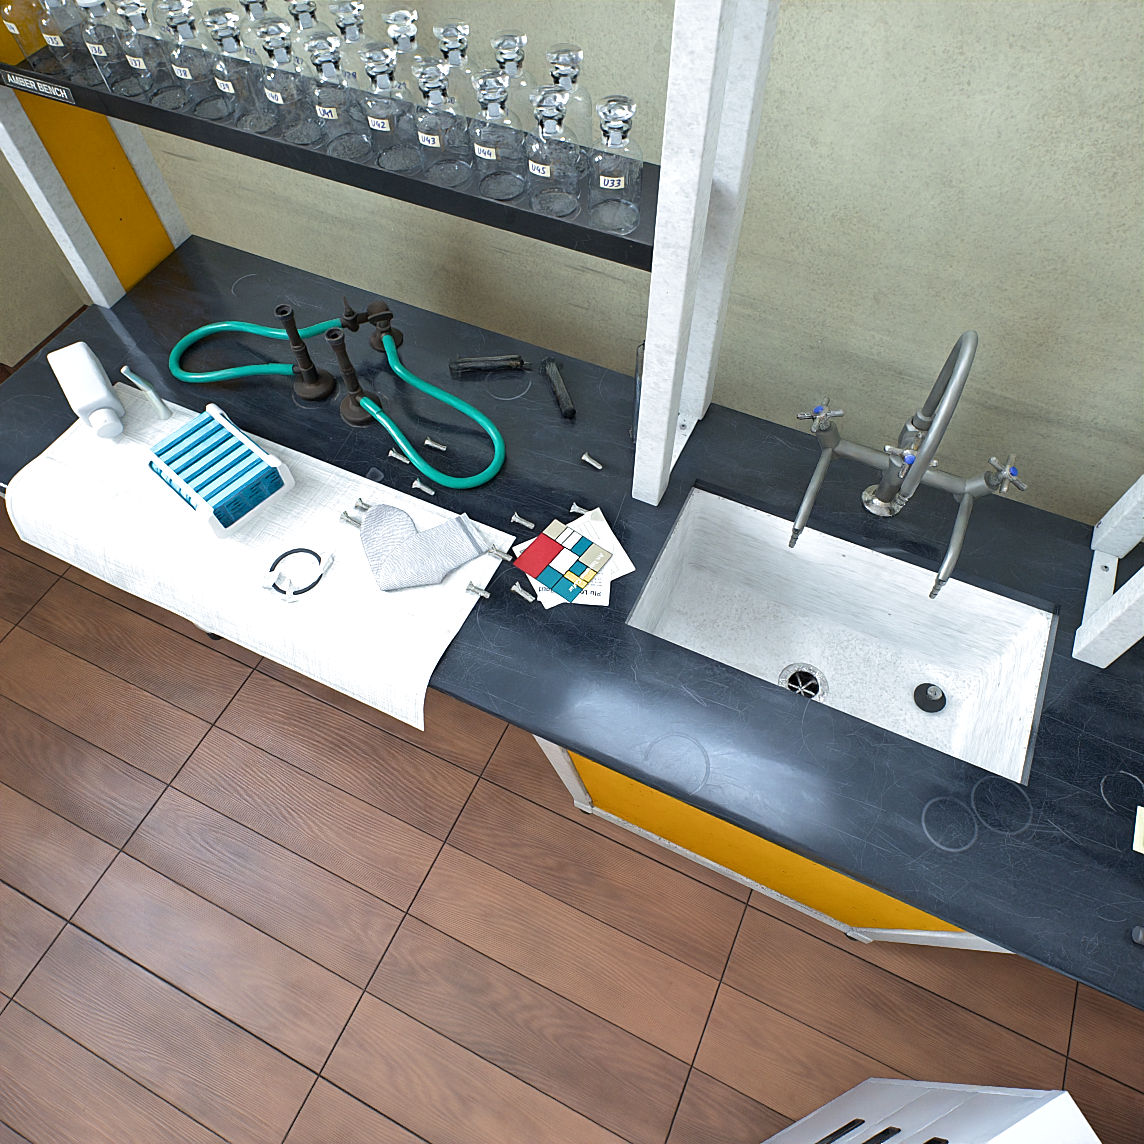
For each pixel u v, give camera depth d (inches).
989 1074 55.85
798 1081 55.87
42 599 77.54
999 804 34.07
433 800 66.59
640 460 40.26
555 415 46.02
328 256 68.13
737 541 46.16
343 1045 57.60
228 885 63.45
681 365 35.36
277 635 40.02
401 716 39.50
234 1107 55.79
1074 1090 55.25
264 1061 57.19
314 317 50.74
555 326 62.82
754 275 51.19
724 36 24.20
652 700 36.86
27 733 70.44
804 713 36.37
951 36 36.55
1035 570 40.00
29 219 84.73
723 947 60.37
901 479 39.72
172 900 62.96
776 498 42.64
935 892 32.32
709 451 44.40
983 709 43.72
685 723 36.25
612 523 42.03
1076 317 44.28
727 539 46.43
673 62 24.93
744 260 50.64
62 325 92.88
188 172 67.42
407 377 44.99
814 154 43.47
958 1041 56.91
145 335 50.22
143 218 51.86
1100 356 45.45
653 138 46.80
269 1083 56.49
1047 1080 55.59
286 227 67.52
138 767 68.62
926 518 41.77
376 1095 55.99
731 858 52.52
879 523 41.67
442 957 60.43
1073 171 38.71
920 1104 41.90
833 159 43.24
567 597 39.69
